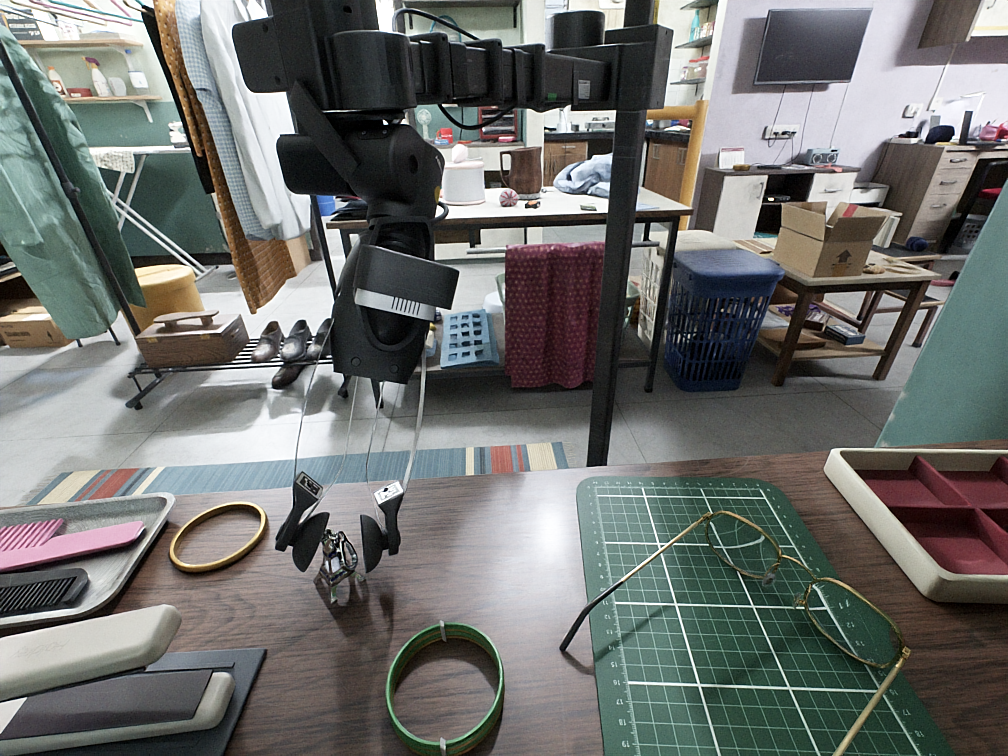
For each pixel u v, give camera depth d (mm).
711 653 276
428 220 292
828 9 3086
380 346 284
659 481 405
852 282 1698
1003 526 350
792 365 2094
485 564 338
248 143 1400
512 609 307
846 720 245
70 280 1648
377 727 250
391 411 1840
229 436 1718
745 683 261
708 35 4002
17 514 376
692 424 1720
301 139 294
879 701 252
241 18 1398
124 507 386
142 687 251
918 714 246
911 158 3437
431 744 230
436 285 243
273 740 245
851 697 254
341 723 252
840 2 3175
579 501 386
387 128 278
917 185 3402
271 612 309
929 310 2133
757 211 3521
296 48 266
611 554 339
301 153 295
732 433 1667
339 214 1518
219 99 1369
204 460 1600
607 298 824
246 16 1407
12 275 2528
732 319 1728
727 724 244
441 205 343
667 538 351
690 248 1929
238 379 2094
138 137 3269
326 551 306
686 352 1996
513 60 462
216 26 1262
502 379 2042
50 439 1726
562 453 1588
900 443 631
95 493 1463
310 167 298
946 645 281
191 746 241
